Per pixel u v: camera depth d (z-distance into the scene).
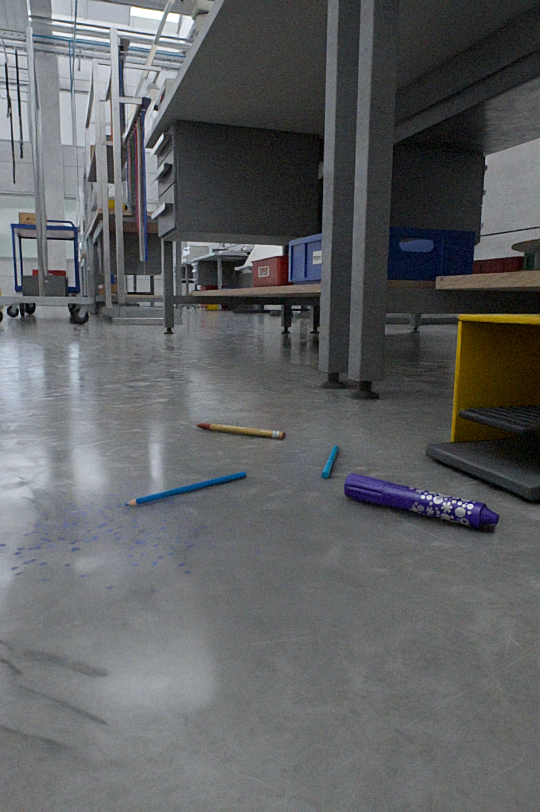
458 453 0.576
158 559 0.370
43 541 0.395
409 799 0.193
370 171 0.928
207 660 0.267
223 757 0.210
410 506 0.447
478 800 0.193
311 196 2.533
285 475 0.552
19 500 0.475
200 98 2.071
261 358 1.684
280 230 2.515
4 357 1.623
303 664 0.265
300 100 2.080
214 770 0.204
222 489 0.509
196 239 2.698
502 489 0.518
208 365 1.485
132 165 4.424
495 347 0.615
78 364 1.471
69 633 0.287
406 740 0.219
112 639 0.282
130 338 2.488
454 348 2.151
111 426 0.756
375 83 0.908
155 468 0.570
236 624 0.297
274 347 2.095
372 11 0.891
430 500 0.438
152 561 0.367
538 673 0.260
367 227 0.942
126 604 0.315
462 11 1.433
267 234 2.500
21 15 10.514
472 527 0.429
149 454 0.621
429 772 0.205
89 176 6.101
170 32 14.027
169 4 8.435
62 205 13.538
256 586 0.336
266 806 0.190
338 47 1.008
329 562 0.369
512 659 0.270
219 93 2.019
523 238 4.125
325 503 0.477
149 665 0.263
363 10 0.916
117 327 3.462
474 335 0.604
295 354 1.826
